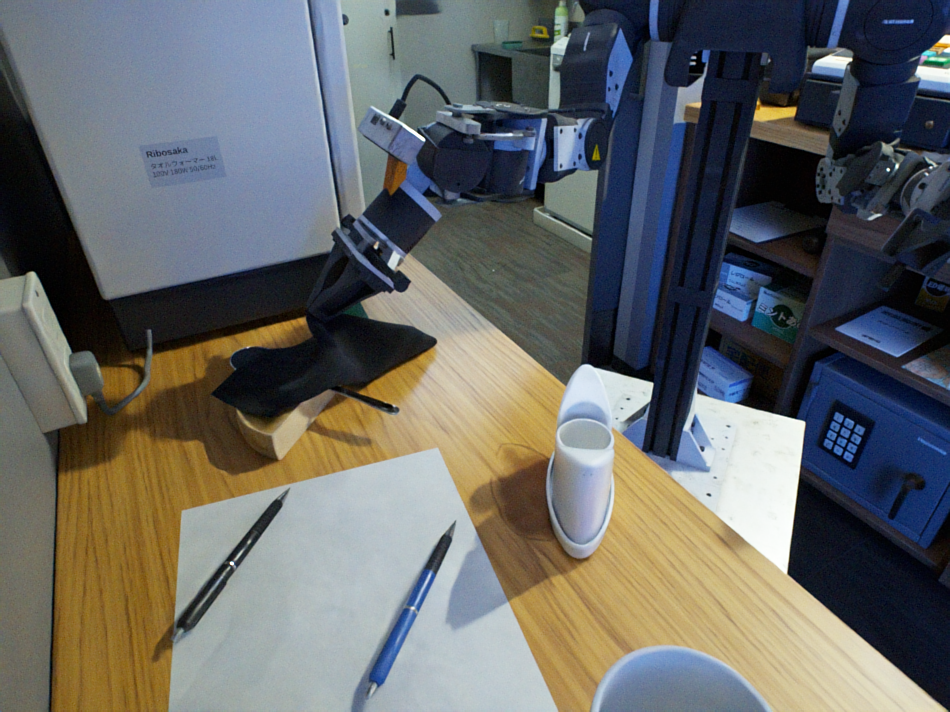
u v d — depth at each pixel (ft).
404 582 1.381
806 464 5.260
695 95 5.256
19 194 2.404
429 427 1.843
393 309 2.477
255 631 1.283
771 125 4.484
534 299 8.556
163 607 1.335
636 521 1.524
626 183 5.912
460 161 1.806
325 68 2.027
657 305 6.348
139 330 2.133
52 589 1.387
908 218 1.699
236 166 2.025
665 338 3.099
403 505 1.578
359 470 1.689
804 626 1.277
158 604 1.342
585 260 9.651
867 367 4.819
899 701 1.145
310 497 1.605
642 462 1.703
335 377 1.821
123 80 1.766
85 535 1.508
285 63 1.952
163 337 2.185
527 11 12.366
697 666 0.907
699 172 2.660
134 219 1.950
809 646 1.240
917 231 1.667
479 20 11.972
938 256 1.622
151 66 1.783
